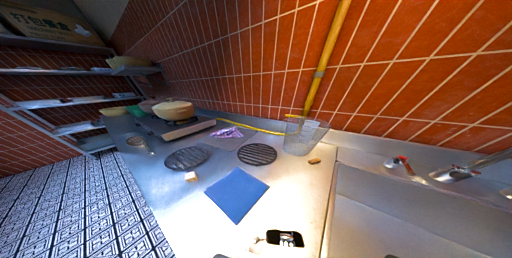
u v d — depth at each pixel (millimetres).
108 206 1002
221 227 242
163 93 1439
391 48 303
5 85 1190
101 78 1633
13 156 1380
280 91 550
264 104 652
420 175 349
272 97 595
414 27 268
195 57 734
